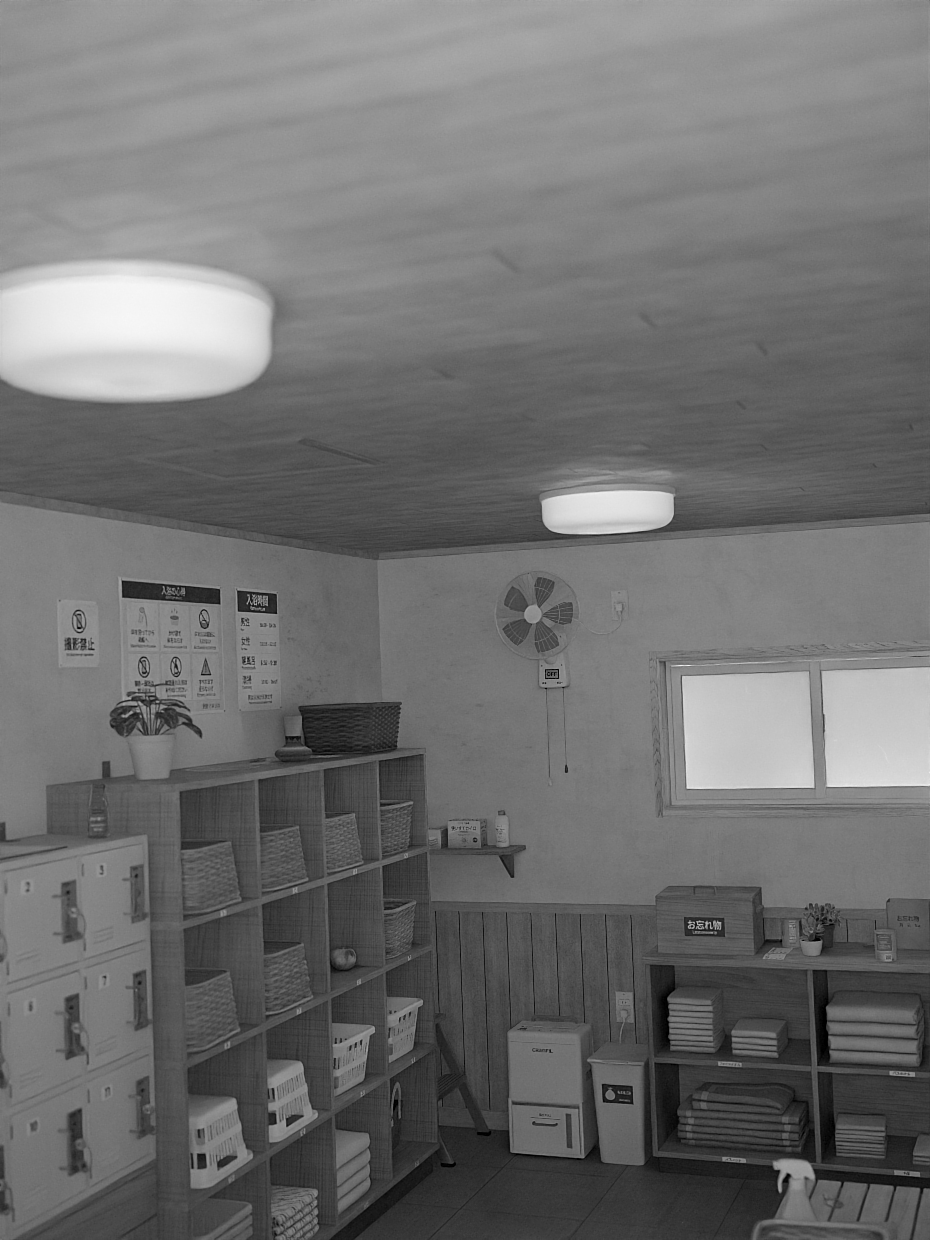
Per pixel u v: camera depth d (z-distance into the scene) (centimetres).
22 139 149.6
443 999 620.2
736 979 576.6
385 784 570.2
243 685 521.9
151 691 467.0
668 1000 556.2
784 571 575.7
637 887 592.5
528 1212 513.5
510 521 528.8
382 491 433.4
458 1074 606.2
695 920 550.6
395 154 157.8
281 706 548.6
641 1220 502.1
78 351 196.3
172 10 122.5
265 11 123.4
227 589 515.8
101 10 122.1
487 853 595.1
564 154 159.7
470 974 616.3
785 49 134.7
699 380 286.1
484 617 618.8
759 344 256.5
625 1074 558.5
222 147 153.9
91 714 437.4
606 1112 561.5
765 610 577.8
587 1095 573.1
